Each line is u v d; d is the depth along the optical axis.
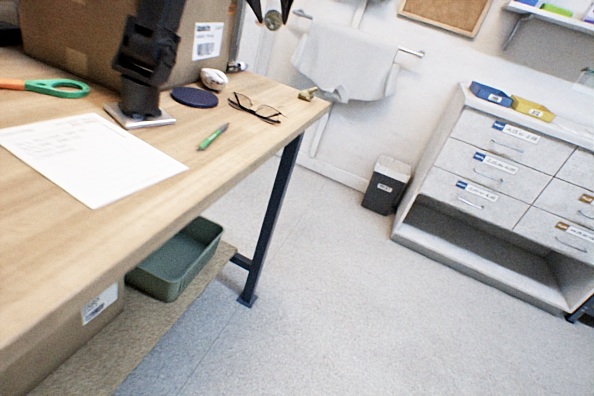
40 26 0.637
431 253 1.962
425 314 1.588
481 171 1.623
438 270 1.901
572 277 1.845
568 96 1.786
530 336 1.655
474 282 1.898
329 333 1.356
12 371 0.678
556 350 1.622
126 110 0.556
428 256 1.977
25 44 0.668
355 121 2.258
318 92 2.270
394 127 2.181
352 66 2.005
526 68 1.803
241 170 0.535
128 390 1.000
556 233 1.613
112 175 0.429
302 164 2.522
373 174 2.128
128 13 0.568
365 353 1.323
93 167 0.432
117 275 0.336
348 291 1.578
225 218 1.779
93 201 0.381
